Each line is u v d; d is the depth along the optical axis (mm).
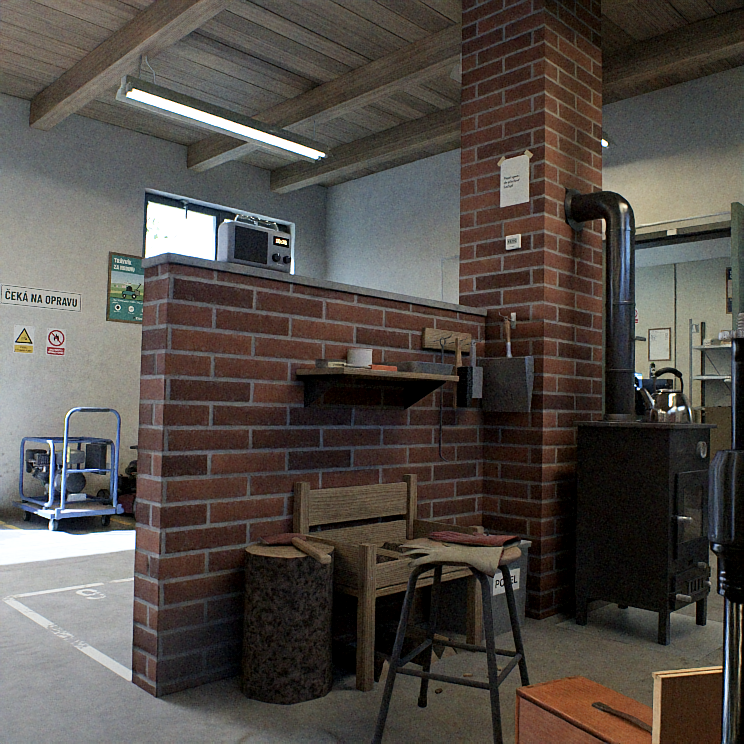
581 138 3254
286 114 5305
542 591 2970
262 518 2363
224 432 2261
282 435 2420
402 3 3987
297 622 2082
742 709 343
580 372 3210
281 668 2065
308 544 2164
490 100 3254
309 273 7264
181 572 2146
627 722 1318
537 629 2823
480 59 3305
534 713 1430
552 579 3020
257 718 1957
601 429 2849
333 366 2421
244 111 5532
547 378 3017
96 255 5720
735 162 4572
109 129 5808
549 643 2652
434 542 1925
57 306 5494
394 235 6720
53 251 5481
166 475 2119
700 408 8347
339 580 2264
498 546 1826
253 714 1982
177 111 4424
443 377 2634
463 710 2041
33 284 5372
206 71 4863
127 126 5863
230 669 2259
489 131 3252
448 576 2443
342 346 2619
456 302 6158
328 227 7395
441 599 2824
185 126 5850
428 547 1799
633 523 2735
